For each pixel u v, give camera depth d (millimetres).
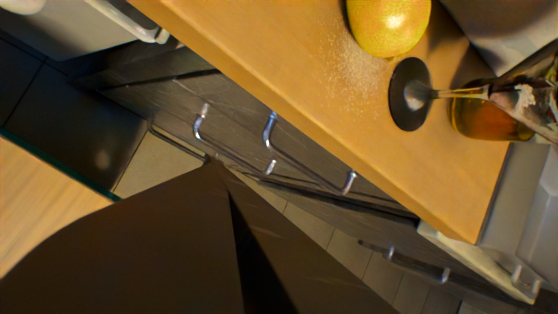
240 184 79
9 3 367
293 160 526
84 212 319
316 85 363
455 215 543
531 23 426
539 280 857
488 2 423
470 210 568
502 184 809
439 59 479
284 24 334
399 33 335
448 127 508
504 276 910
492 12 435
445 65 488
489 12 437
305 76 354
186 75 509
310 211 1315
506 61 513
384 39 339
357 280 56
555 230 967
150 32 434
